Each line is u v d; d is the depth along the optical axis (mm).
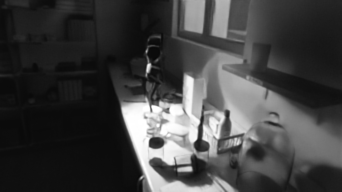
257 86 956
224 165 888
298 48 753
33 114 2517
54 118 2447
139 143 1002
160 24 2178
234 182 797
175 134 996
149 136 1047
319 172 712
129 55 2825
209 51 1278
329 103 547
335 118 653
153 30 2426
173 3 1816
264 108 925
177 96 1525
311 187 726
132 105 1412
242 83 1052
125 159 1719
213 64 1290
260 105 947
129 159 1735
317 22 684
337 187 662
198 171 844
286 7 786
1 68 2112
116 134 2079
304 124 751
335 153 660
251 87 993
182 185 747
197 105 1254
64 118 2682
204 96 1422
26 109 2375
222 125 968
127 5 2632
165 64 2117
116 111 1919
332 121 661
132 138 1060
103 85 2793
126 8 2638
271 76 735
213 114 1228
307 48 721
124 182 1782
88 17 2468
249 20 974
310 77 718
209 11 1401
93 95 2539
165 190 721
